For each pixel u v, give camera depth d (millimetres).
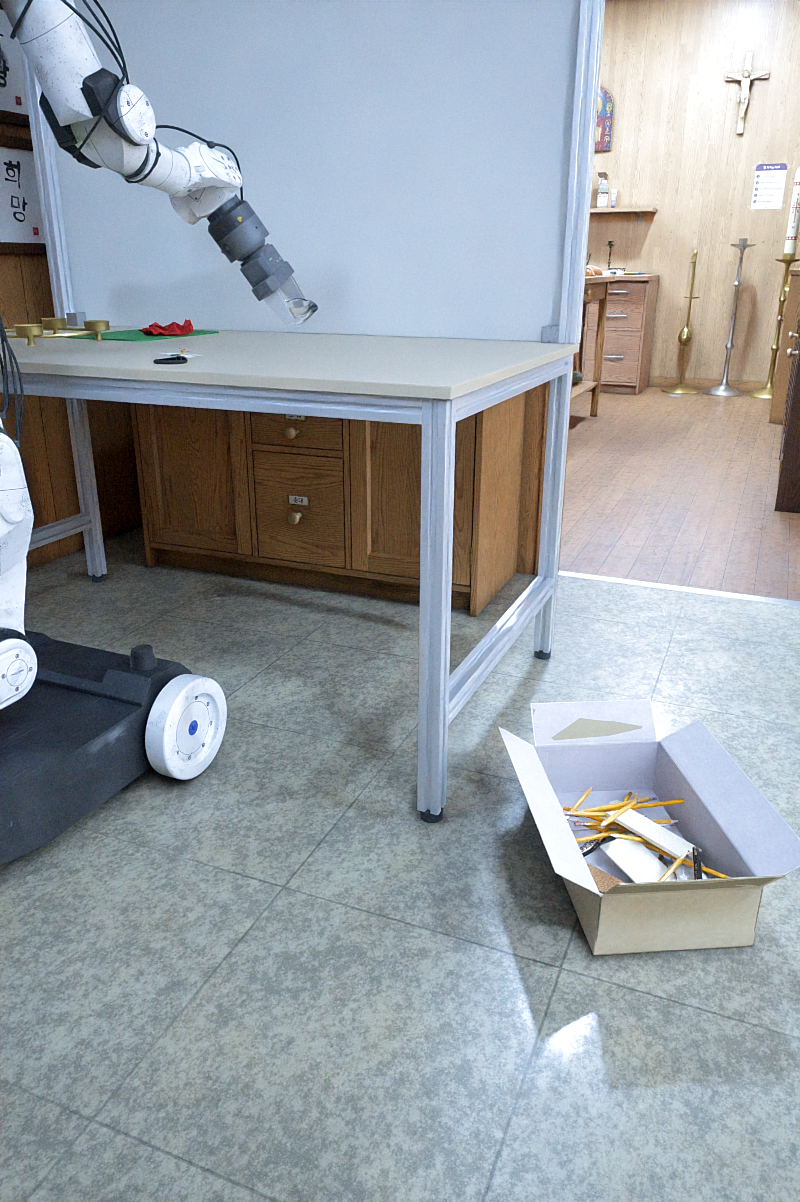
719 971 1257
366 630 2419
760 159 6372
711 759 1532
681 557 3022
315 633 2399
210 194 1532
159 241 2347
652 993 1219
